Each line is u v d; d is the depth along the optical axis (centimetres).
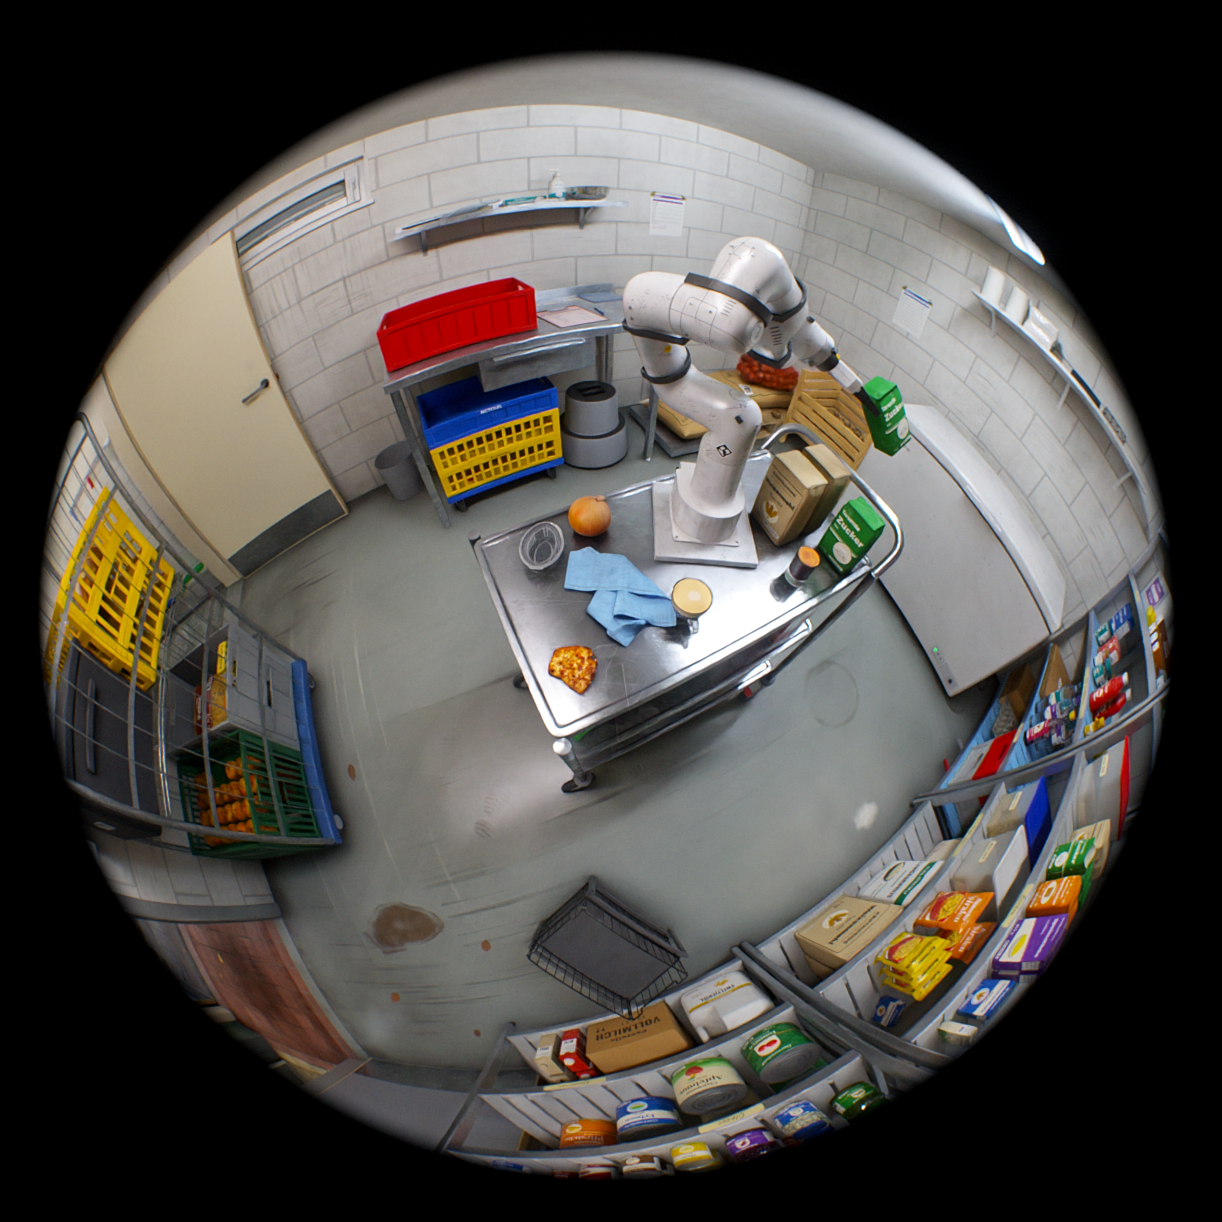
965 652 120.7
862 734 133.7
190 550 122.9
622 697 56.4
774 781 126.7
